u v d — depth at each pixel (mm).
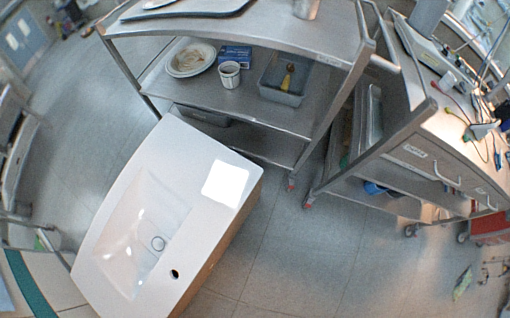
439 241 870
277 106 630
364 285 825
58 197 986
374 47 231
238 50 651
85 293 383
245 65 680
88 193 1022
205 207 548
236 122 977
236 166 599
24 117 1428
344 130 908
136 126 1232
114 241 545
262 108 626
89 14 2450
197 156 611
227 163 602
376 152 386
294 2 315
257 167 598
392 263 861
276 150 917
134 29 357
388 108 397
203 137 638
